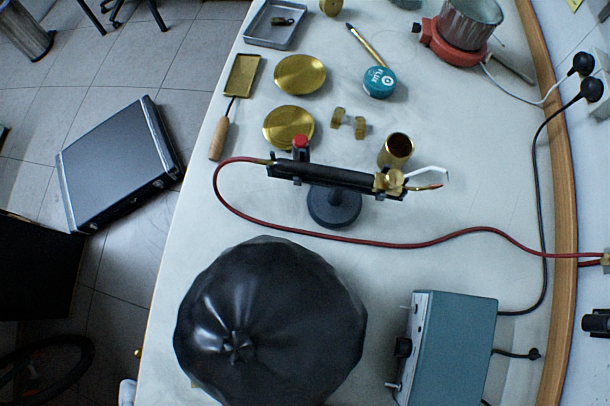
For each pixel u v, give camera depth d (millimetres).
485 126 479
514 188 448
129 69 1654
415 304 373
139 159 1351
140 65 1656
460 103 492
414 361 332
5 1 1201
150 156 1352
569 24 401
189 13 1758
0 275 834
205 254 440
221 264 313
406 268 424
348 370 302
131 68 1655
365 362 393
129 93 1602
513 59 521
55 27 1877
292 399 262
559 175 430
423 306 352
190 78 1601
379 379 385
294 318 264
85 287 1317
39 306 1057
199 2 1785
